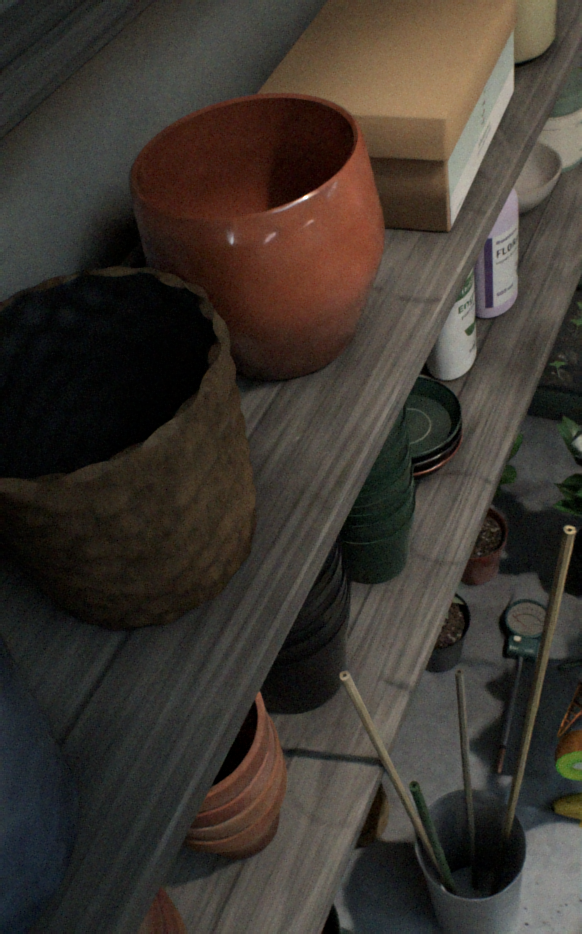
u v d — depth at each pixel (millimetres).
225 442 425
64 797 392
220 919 665
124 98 620
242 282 499
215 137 576
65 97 569
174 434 381
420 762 1090
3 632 491
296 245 489
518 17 757
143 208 500
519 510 1306
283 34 792
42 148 560
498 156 710
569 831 1010
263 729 581
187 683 452
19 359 481
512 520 1297
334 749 735
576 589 1207
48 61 440
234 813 590
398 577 833
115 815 413
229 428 428
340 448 537
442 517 869
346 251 509
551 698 1114
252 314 512
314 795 714
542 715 1102
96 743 439
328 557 633
